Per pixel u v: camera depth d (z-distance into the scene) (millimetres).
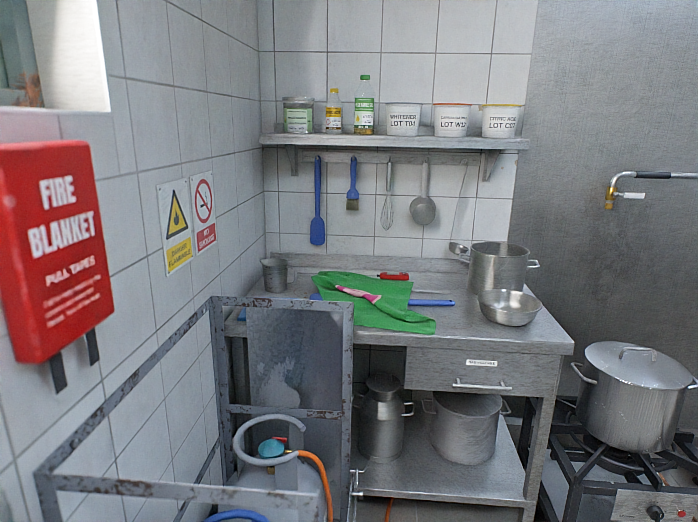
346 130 1738
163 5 967
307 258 1896
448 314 1462
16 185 552
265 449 1222
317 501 623
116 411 856
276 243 1904
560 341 1294
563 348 1296
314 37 1653
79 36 769
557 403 1760
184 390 1157
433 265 1861
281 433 1442
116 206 828
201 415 1277
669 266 1797
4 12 734
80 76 789
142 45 892
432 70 1655
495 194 1770
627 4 1541
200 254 1222
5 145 541
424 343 1327
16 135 598
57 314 632
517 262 1547
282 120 1751
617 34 1570
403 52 1646
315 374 1367
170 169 1030
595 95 1633
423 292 1647
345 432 1418
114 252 828
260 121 1747
